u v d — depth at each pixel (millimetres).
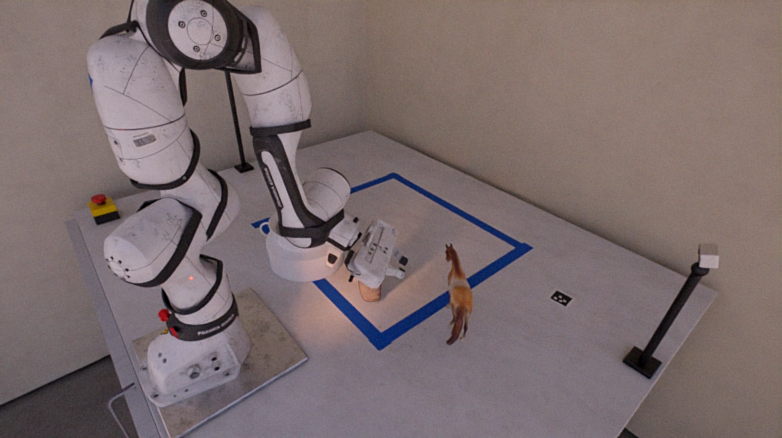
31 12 1144
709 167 1069
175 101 577
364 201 1459
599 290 1098
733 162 1027
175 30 478
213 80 1547
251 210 1388
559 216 1459
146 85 534
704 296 1089
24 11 1134
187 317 753
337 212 805
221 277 754
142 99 537
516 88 1414
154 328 946
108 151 1423
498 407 803
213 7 492
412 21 1666
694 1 977
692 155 1088
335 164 1709
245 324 949
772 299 1064
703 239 1137
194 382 807
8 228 1333
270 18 596
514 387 842
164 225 625
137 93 531
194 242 666
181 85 594
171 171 599
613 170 1259
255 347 895
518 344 936
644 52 1090
